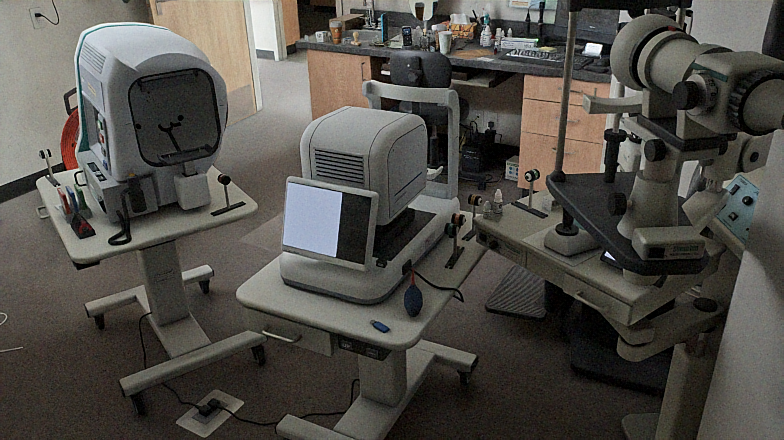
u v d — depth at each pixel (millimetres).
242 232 3545
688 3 1185
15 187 4036
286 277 1764
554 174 1339
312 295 1736
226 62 4968
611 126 1842
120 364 2582
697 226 1290
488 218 1856
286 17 7117
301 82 6233
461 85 4325
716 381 1505
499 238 1817
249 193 3996
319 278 1706
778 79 812
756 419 1346
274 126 5106
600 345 2515
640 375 2371
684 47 962
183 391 2432
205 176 2147
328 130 1691
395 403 2114
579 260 1640
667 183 1069
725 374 1463
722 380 1477
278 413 2317
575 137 3422
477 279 3054
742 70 826
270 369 2530
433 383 2432
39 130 4093
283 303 1707
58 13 4035
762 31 2540
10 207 3915
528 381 2427
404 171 1728
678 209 1214
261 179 4183
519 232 1784
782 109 783
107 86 1947
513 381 2430
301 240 1705
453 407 2318
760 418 1331
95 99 2092
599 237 1150
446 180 4086
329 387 2429
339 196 1637
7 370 2569
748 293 1358
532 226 1813
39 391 2455
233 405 2353
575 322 2660
